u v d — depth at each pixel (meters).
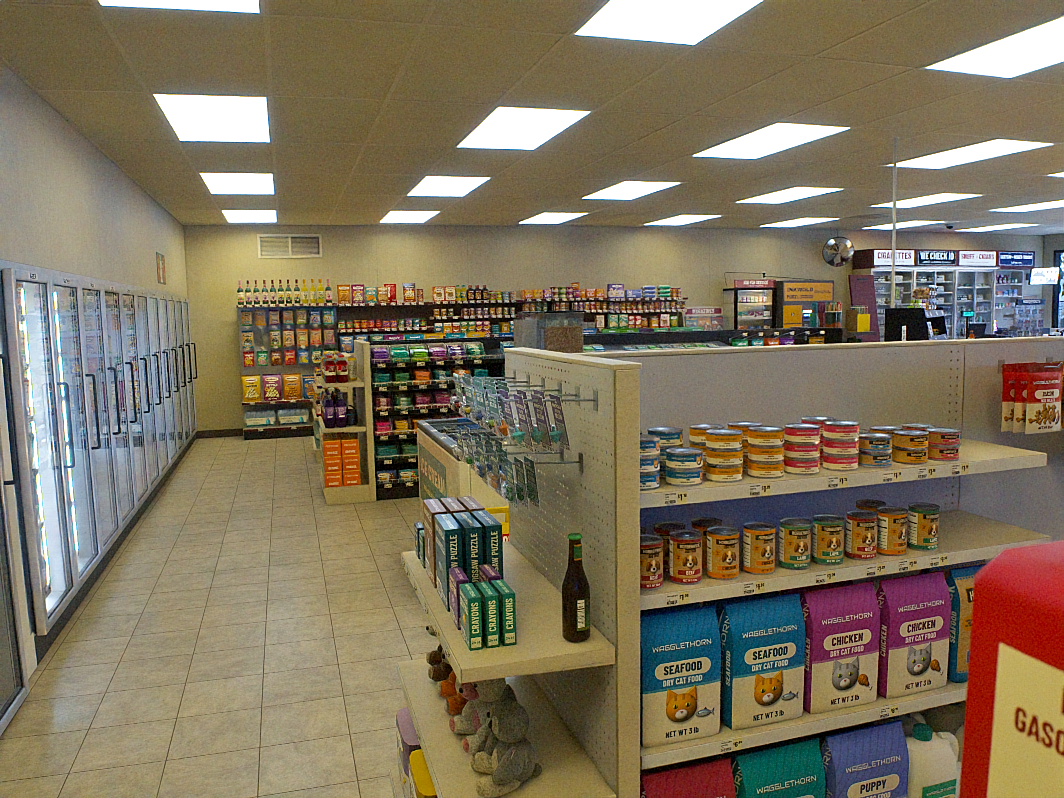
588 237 11.521
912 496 2.379
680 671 1.821
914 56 3.740
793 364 2.215
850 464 1.966
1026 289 13.914
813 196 8.704
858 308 7.838
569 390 1.904
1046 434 2.510
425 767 2.119
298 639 3.842
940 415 2.379
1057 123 5.133
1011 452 2.153
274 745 2.879
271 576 4.786
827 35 3.447
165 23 3.113
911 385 2.337
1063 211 10.244
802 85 4.254
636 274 11.786
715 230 12.075
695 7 3.103
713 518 1.993
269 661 3.597
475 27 3.290
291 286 10.445
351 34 3.336
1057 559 0.446
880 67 3.922
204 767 2.733
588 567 1.843
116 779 2.654
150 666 3.548
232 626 4.012
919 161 6.557
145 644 3.792
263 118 4.713
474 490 4.038
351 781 2.648
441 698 2.211
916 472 1.999
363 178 6.979
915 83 4.210
